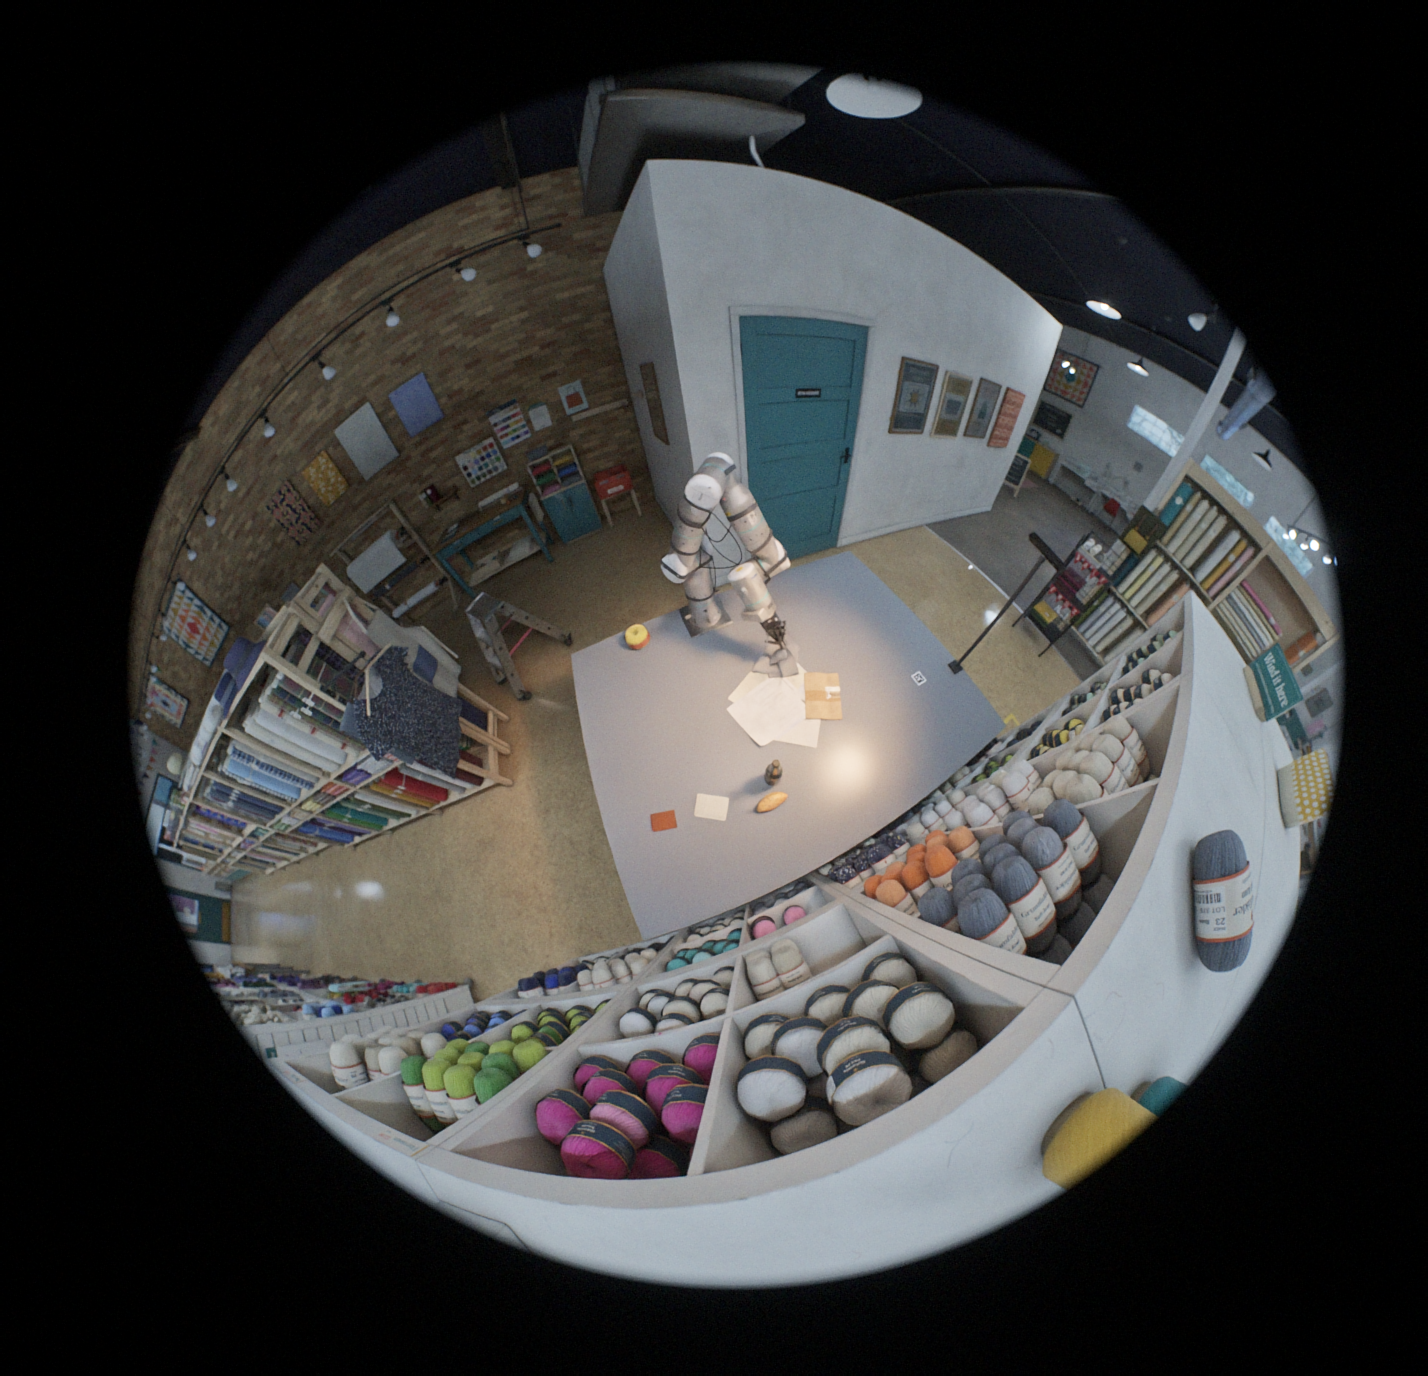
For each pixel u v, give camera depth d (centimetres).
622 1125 12.0
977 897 29.3
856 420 178.8
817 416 169.8
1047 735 81.0
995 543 297.7
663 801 101.2
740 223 52.7
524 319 134.2
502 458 236.2
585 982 71.8
